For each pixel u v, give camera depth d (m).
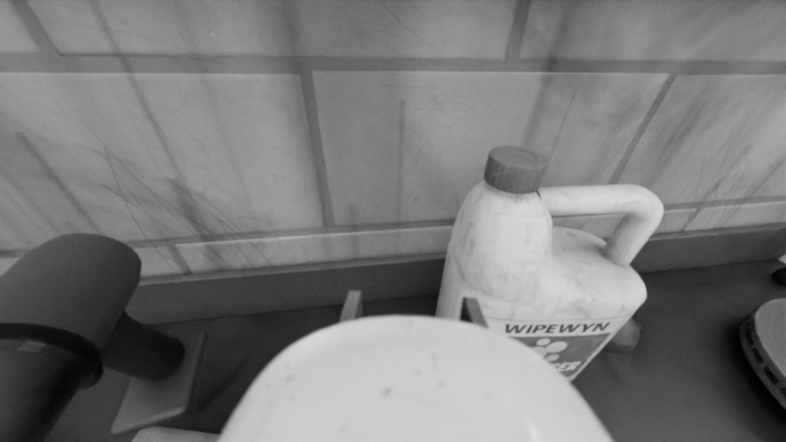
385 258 0.406
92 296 0.182
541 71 0.290
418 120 0.300
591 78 0.300
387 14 0.241
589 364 0.375
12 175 0.275
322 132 0.293
